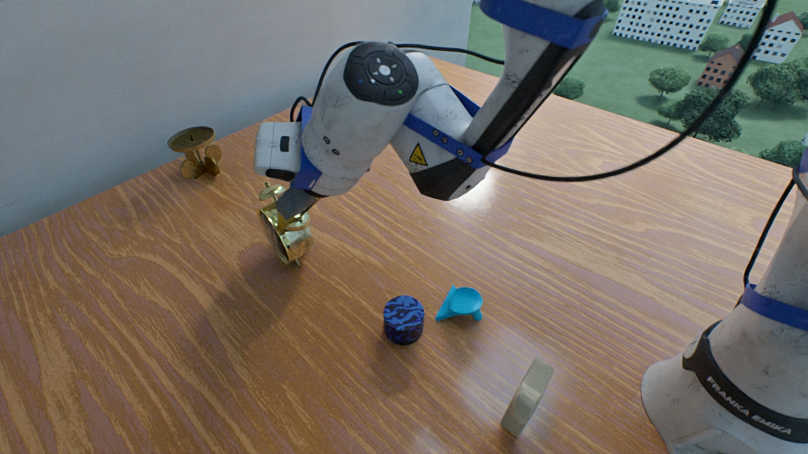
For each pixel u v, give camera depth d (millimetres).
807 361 334
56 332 605
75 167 885
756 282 659
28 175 826
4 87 737
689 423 446
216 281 675
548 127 1045
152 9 861
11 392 537
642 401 518
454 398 524
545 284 662
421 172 417
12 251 733
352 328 604
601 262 696
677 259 699
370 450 479
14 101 757
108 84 862
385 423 502
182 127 1031
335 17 1246
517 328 600
